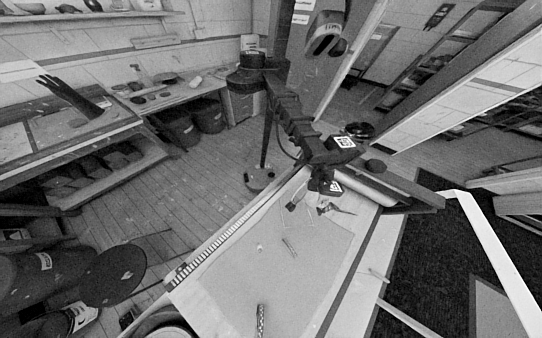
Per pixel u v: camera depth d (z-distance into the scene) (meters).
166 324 0.516
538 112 1.980
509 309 0.823
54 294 0.700
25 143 0.700
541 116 1.902
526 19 0.750
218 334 0.312
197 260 0.413
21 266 0.591
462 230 1.150
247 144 1.711
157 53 1.100
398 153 1.741
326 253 0.433
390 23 2.323
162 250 0.979
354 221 0.504
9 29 0.609
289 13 0.310
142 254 0.633
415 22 2.155
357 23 0.922
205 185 1.337
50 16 0.588
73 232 1.012
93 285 0.548
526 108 2.126
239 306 0.346
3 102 0.739
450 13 1.902
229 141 1.732
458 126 1.834
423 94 1.338
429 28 2.111
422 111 1.199
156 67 1.167
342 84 3.126
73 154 0.809
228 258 0.415
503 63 0.772
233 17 1.290
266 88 0.419
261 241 0.450
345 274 0.400
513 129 2.310
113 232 1.032
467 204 0.602
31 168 0.707
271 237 0.460
